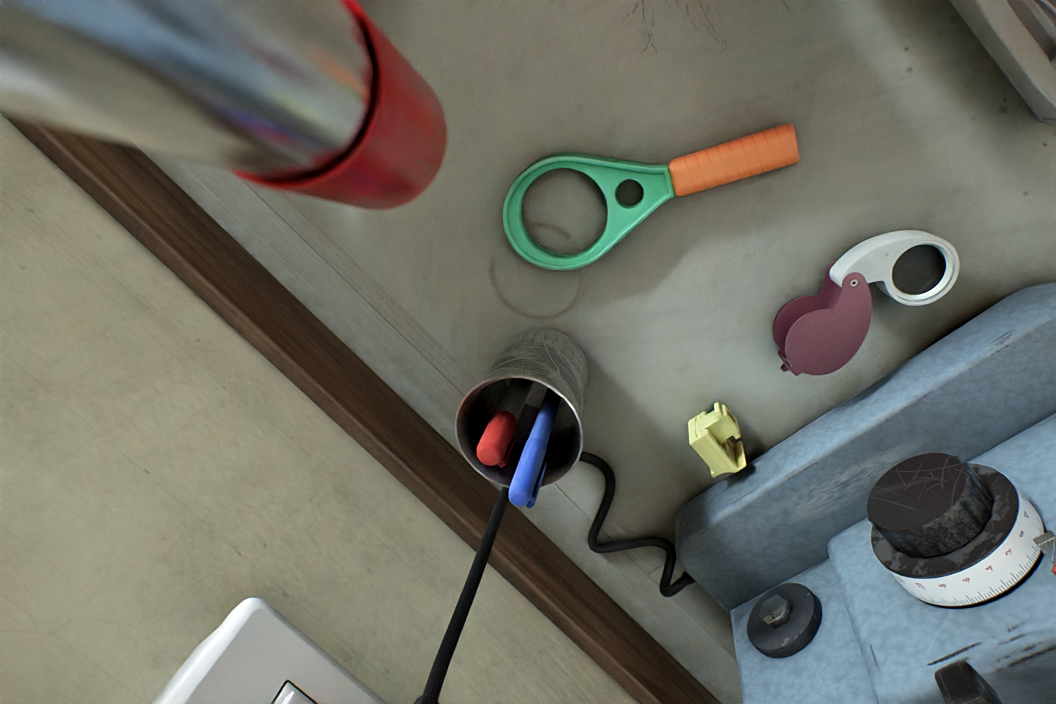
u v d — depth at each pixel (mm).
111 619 244
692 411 397
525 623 405
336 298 412
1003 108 305
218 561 288
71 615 236
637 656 444
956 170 319
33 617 227
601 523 433
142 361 322
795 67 315
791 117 323
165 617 258
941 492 272
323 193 102
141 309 341
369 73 88
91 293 325
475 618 377
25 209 328
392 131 99
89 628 237
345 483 369
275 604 294
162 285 362
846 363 338
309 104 74
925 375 329
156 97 54
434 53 343
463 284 392
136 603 253
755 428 393
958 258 319
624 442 414
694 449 375
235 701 214
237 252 402
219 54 56
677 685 457
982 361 312
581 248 370
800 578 371
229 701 213
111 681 232
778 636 342
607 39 325
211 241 391
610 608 456
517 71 339
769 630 349
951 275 322
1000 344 308
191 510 293
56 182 352
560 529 451
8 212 320
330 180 95
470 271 388
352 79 82
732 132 331
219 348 363
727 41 316
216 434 327
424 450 415
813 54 311
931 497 274
